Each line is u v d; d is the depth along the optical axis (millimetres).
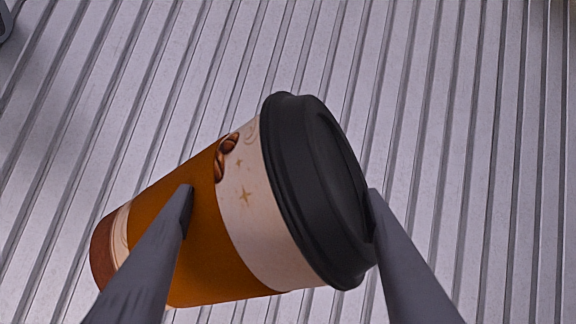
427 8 547
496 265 465
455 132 503
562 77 568
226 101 461
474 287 454
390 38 524
